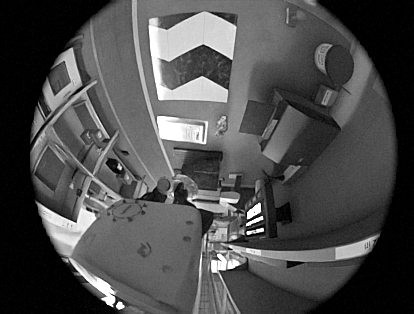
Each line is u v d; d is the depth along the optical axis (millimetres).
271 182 840
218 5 154
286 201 636
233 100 389
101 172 1984
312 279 222
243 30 209
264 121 367
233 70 308
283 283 374
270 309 185
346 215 219
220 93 371
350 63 130
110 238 51
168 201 4688
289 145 327
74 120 1141
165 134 513
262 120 365
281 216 573
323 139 286
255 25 191
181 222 88
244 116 361
